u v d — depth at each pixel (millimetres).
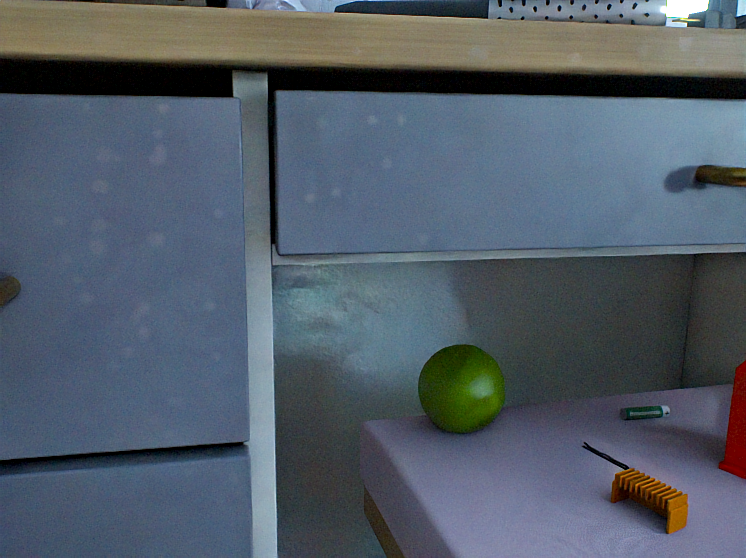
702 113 394
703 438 591
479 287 895
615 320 943
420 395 584
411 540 492
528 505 483
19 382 352
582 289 924
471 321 902
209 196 351
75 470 367
